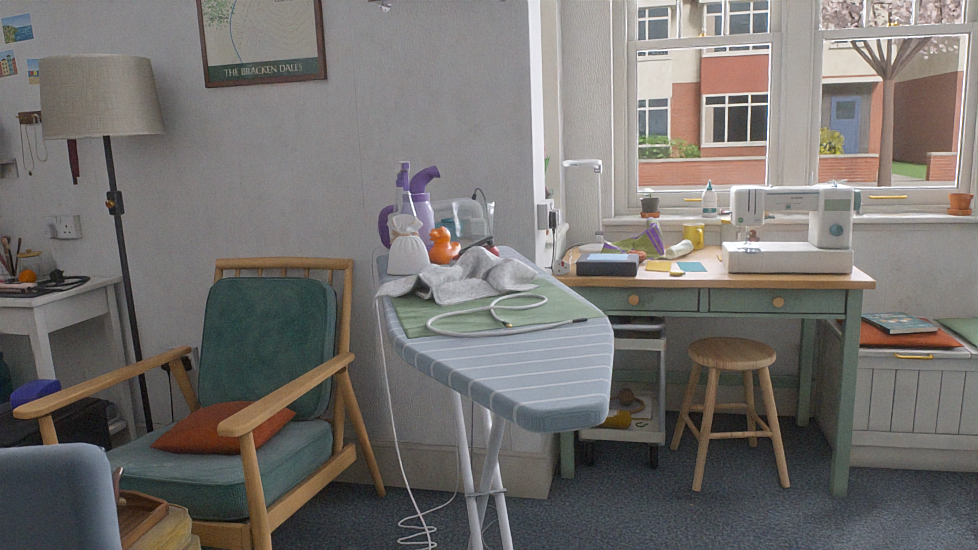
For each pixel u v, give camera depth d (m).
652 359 2.887
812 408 2.757
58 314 2.215
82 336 2.567
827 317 2.058
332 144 2.168
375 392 2.317
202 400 2.124
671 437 2.644
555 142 2.635
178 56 2.230
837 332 2.440
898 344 2.212
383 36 2.057
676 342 2.848
